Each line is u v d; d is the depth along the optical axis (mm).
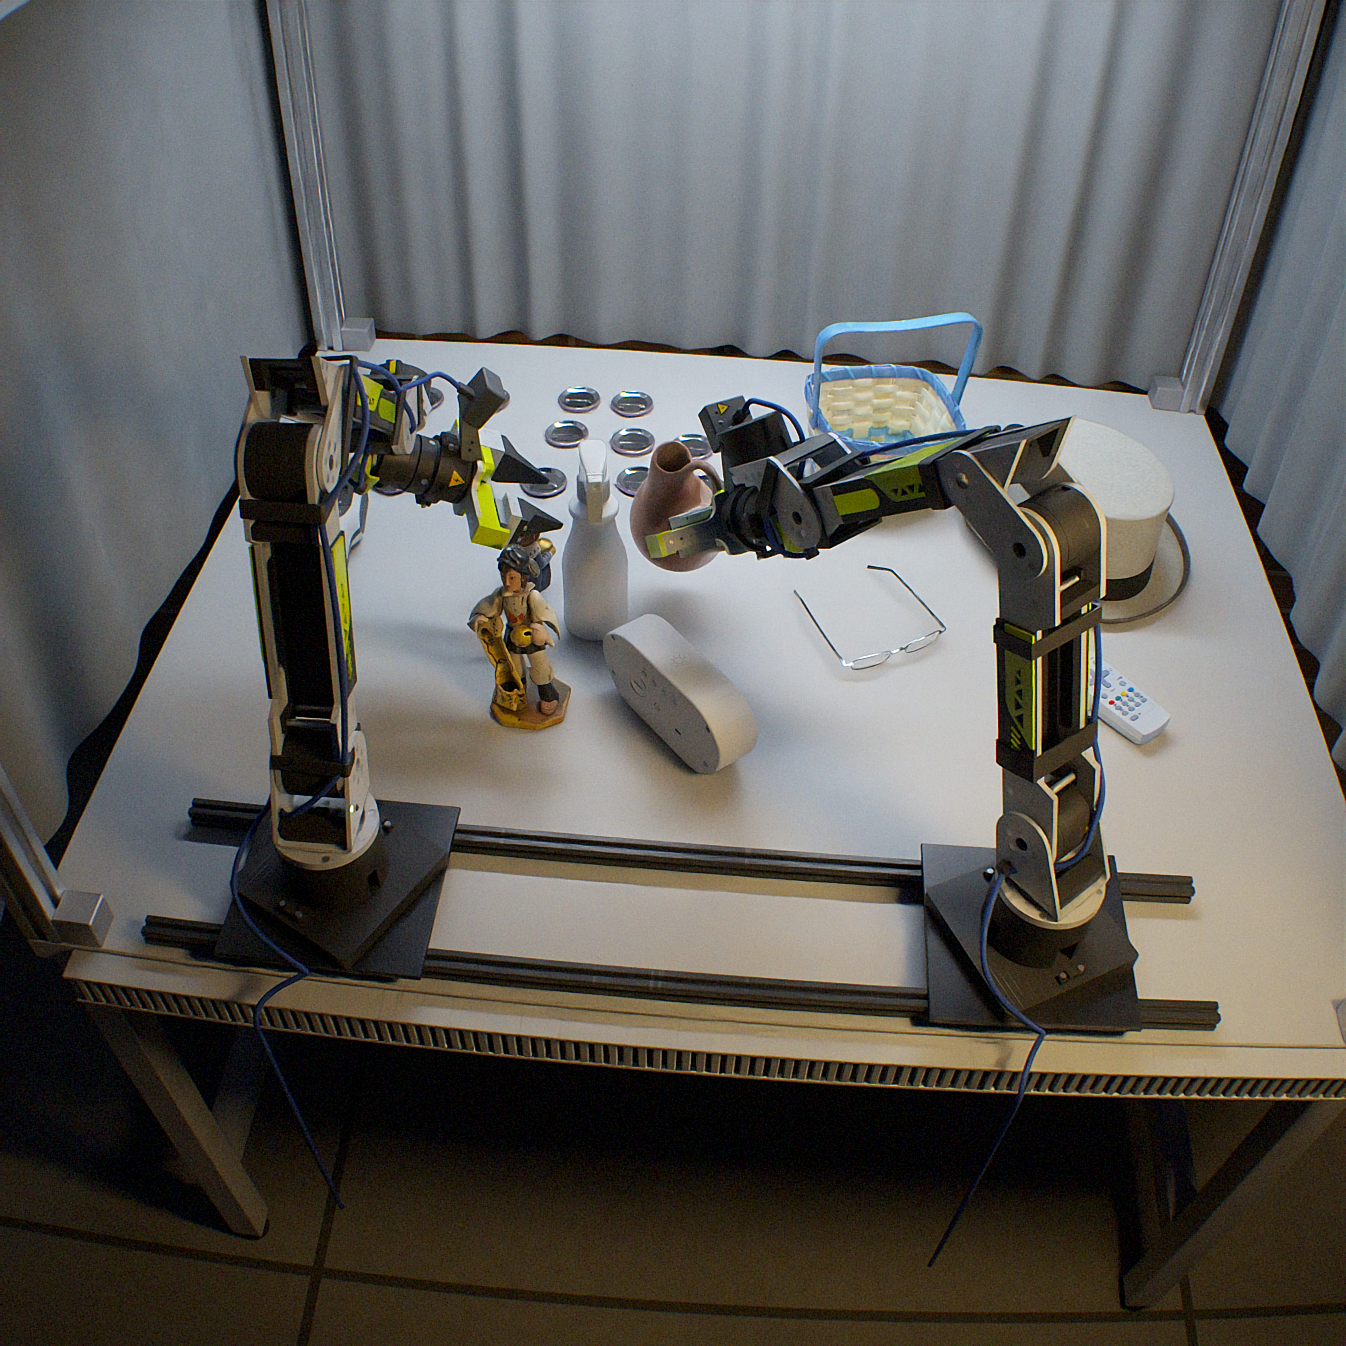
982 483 878
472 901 1154
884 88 1543
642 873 1182
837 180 1630
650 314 1801
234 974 1091
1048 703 1000
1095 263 1671
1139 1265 1564
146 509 1351
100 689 1275
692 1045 1061
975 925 1099
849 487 1004
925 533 1543
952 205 1649
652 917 1148
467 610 1424
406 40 1530
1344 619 1326
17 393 1055
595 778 1260
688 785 1257
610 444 1652
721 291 1768
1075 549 868
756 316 1770
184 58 1300
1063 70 1501
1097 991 1070
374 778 1251
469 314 1815
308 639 1020
